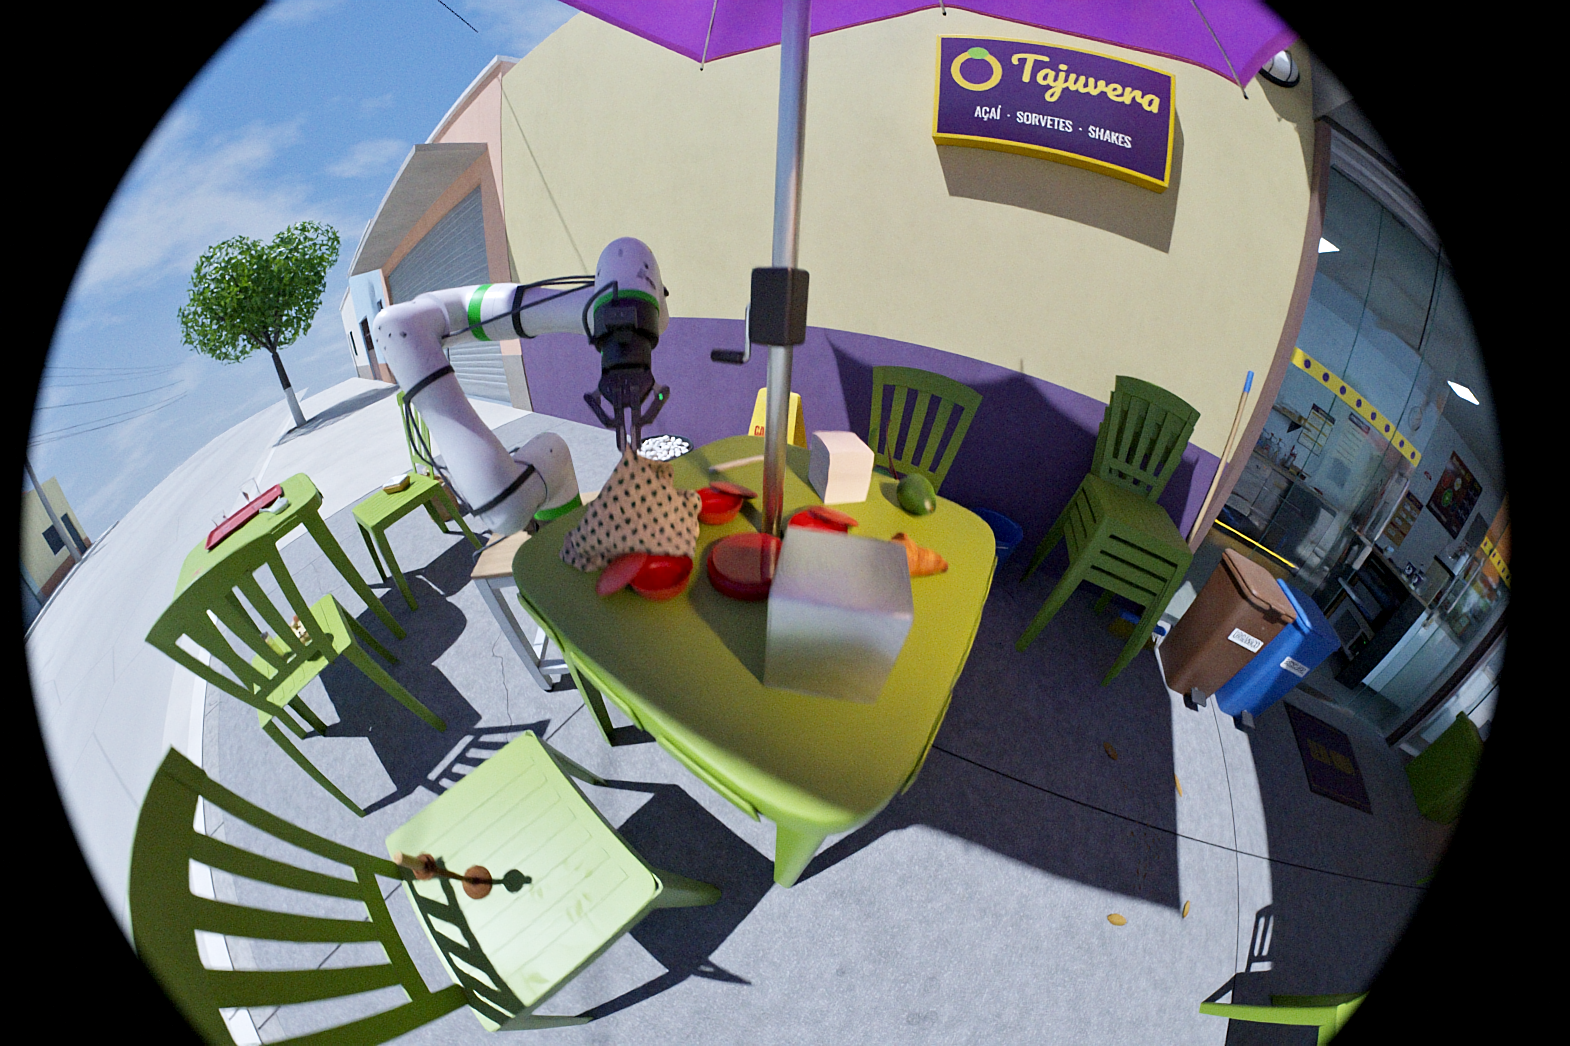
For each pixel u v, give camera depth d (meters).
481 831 0.432
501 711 1.034
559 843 0.449
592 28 0.891
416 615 1.296
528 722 1.022
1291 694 0.873
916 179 1.041
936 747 1.025
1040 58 0.440
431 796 0.762
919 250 1.225
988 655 1.297
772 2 0.400
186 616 0.219
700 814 0.870
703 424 2.361
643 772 0.950
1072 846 0.716
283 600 1.213
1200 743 0.857
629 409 2.639
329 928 0.147
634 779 0.930
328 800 0.620
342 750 0.767
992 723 1.075
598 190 1.688
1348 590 0.860
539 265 2.281
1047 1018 0.361
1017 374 1.303
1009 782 0.910
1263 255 0.412
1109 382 1.090
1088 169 0.669
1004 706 1.121
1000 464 1.551
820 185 1.230
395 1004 0.274
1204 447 0.937
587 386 2.749
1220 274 0.581
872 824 0.854
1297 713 0.774
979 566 0.591
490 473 0.600
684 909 0.670
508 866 0.400
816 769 0.342
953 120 0.769
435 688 1.050
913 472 1.296
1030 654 1.291
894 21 0.582
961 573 0.577
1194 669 0.973
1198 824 0.628
